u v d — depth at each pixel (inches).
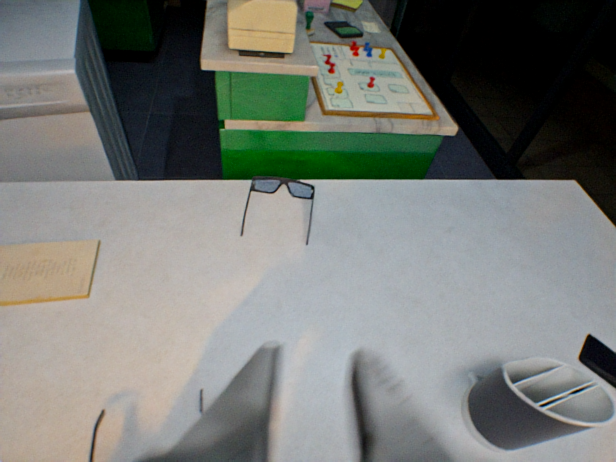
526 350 27.28
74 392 20.78
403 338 26.41
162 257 27.73
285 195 34.18
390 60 45.21
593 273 33.77
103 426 19.93
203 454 2.97
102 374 21.68
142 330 23.83
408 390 23.97
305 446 20.91
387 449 3.29
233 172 36.76
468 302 29.39
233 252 29.06
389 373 4.31
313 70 29.61
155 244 28.39
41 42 35.05
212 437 3.22
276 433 21.12
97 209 29.73
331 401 22.78
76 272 25.29
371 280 29.35
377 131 35.88
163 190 32.23
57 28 37.38
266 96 30.90
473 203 37.71
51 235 27.42
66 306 24.04
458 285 30.37
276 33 28.39
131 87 92.27
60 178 41.54
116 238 28.18
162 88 94.03
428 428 3.57
